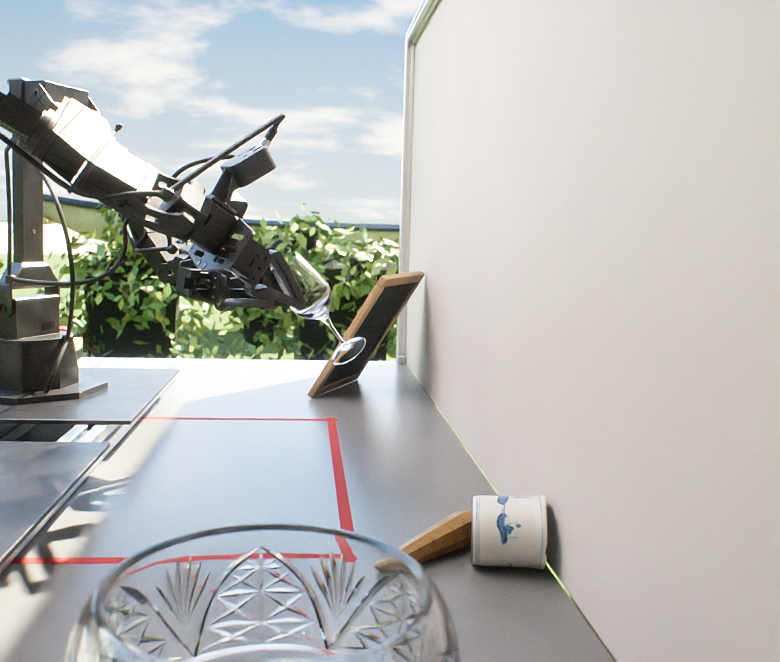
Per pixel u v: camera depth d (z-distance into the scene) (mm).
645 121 514
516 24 848
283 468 977
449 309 1238
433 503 865
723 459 410
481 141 1020
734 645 394
